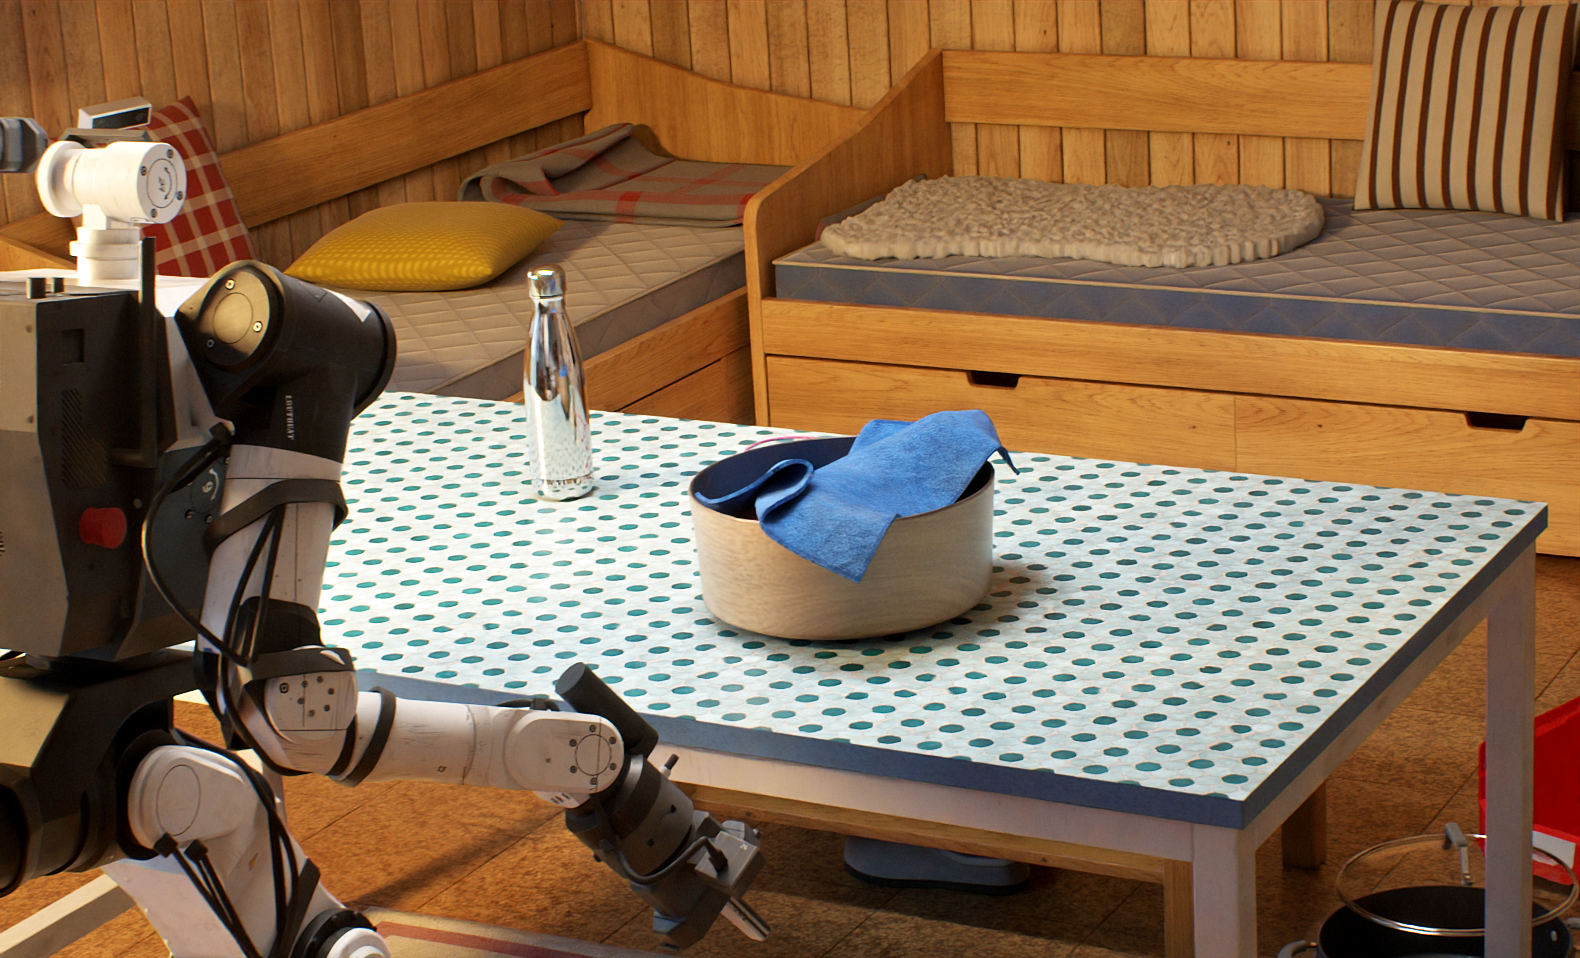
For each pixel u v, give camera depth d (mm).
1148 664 3009
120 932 4499
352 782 2613
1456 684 5106
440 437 3894
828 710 2946
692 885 2774
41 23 5712
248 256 5966
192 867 2827
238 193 6192
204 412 2622
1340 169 6479
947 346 6053
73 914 4029
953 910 4412
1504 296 5601
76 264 5538
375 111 6551
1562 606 5419
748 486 3099
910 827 4311
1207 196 6340
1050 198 6410
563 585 3332
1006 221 6225
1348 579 3203
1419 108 6171
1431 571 3210
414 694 3098
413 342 5743
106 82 5879
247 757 4345
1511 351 5564
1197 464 5873
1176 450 5885
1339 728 2882
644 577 3341
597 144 6944
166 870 2837
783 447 3320
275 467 2554
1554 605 5426
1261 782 2722
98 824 2675
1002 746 2836
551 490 3604
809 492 3081
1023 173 6823
